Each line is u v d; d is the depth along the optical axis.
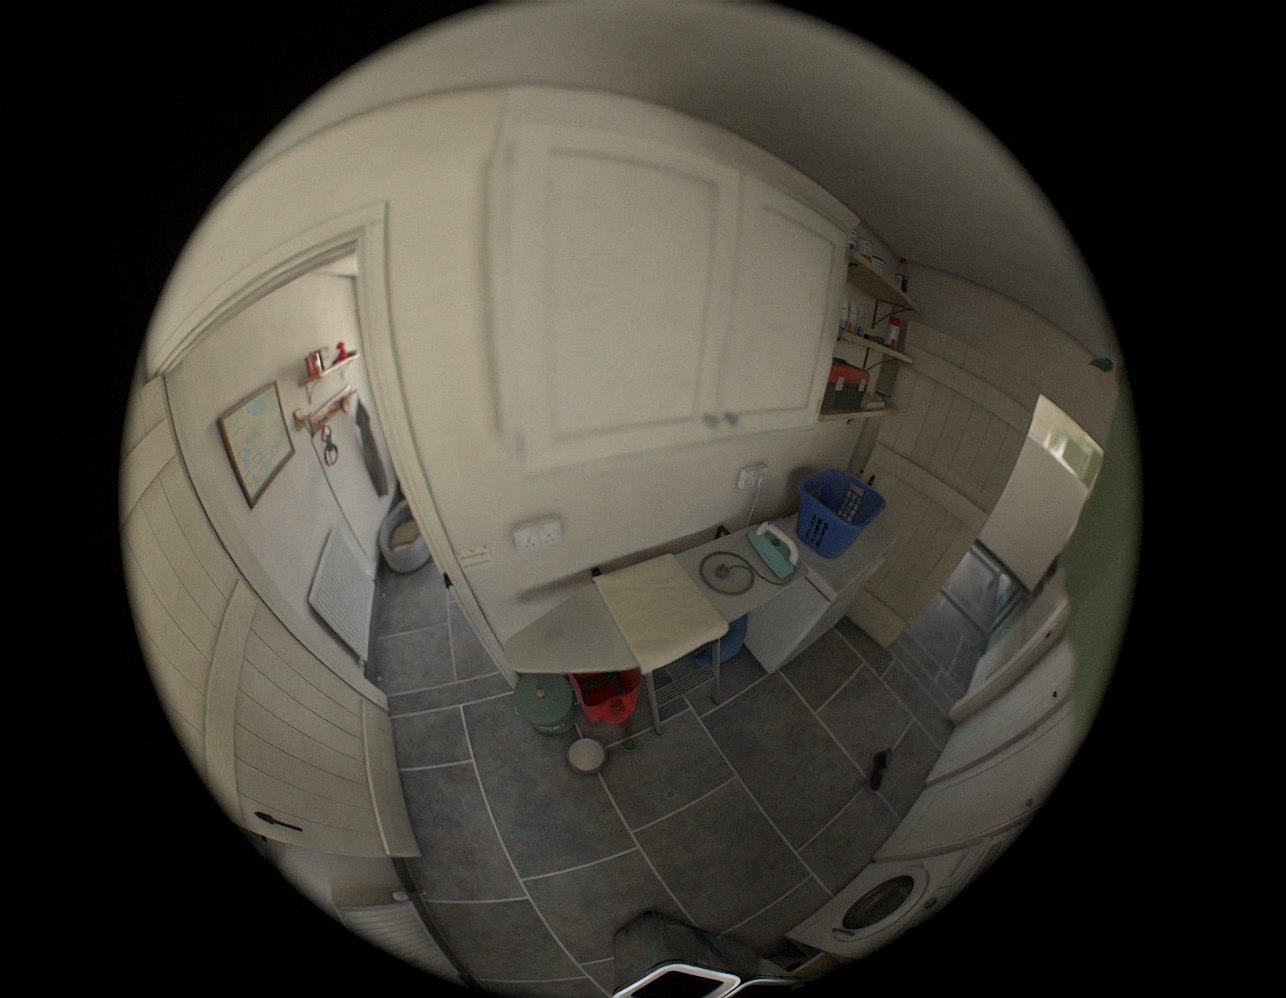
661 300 0.483
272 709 0.361
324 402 1.414
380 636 1.589
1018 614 1.032
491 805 0.927
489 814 0.882
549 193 0.303
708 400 0.644
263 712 0.309
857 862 0.492
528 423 0.501
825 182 0.576
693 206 0.390
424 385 0.591
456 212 0.402
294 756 0.334
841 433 1.543
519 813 0.923
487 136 0.302
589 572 1.192
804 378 0.757
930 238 0.557
